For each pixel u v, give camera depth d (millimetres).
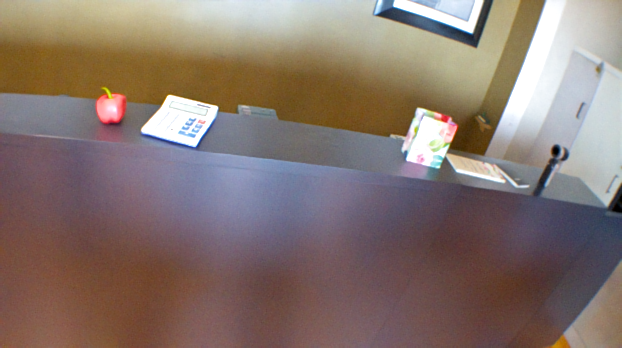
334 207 1189
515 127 2734
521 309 1753
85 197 1044
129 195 1063
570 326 2264
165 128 1033
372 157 1211
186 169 1046
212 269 1260
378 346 1672
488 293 1598
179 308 1346
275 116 1512
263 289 1345
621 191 1995
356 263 1339
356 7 2369
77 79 2348
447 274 1461
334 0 2327
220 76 2514
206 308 1362
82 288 1235
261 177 1094
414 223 1277
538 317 1859
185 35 2324
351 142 1260
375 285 1422
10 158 935
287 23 2378
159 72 2430
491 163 1430
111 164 1002
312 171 1107
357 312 1498
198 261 1233
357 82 2670
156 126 1037
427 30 2493
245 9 2290
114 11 2153
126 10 2165
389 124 2890
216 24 2317
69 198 1037
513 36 2524
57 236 1102
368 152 1232
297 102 2696
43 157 954
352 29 2451
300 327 1498
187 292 1305
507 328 1835
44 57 2214
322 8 2349
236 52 2439
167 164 1029
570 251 1563
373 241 1293
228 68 2491
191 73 2471
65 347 1411
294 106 2710
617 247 1667
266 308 1404
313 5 2331
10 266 1141
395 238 1301
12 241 1086
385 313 1534
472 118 2956
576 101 2401
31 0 1983
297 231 1220
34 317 1292
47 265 1160
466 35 2516
